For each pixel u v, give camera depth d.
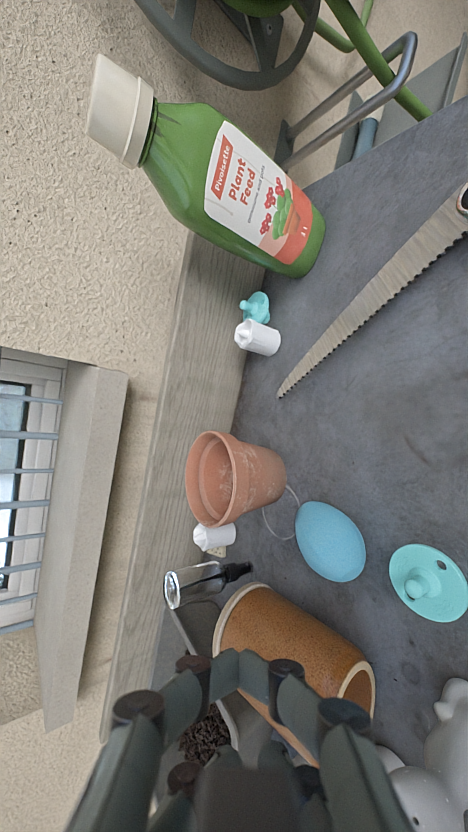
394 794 0.074
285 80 0.473
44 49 0.308
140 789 0.068
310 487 0.330
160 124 0.227
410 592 0.190
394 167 0.285
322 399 0.328
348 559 0.237
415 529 0.239
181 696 0.104
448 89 0.452
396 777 0.146
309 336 0.353
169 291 0.443
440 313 0.240
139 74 0.360
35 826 0.527
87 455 0.387
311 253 0.344
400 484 0.252
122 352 0.424
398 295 0.269
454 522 0.218
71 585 0.416
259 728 0.307
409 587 0.191
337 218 0.336
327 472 0.314
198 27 0.385
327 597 0.299
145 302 0.427
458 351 0.227
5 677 0.513
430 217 0.239
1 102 0.299
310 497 0.329
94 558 0.427
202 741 0.394
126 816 0.060
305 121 0.453
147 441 0.480
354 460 0.289
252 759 0.312
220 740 0.356
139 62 0.357
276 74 0.384
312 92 0.507
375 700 0.252
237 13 0.402
